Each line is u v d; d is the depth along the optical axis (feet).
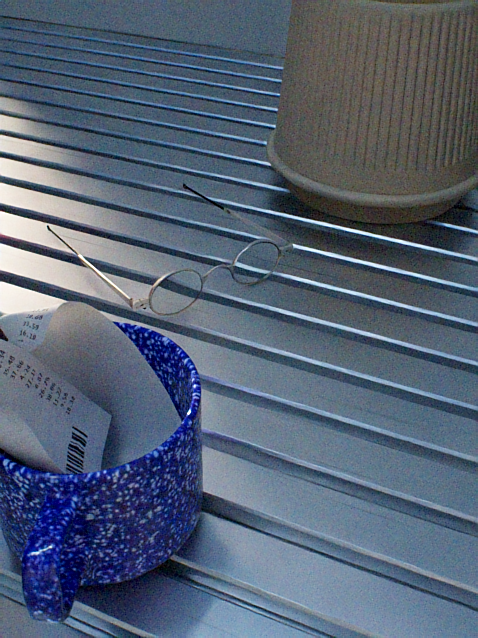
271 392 1.339
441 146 1.691
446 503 1.145
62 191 1.931
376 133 1.658
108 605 1.003
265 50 2.771
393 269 1.657
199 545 1.082
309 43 1.665
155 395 1.118
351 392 1.340
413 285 1.605
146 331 1.084
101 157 2.081
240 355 1.418
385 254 1.701
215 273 1.634
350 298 1.593
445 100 1.638
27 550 0.805
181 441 0.930
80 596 1.013
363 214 1.791
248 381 1.361
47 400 1.028
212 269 1.512
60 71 2.624
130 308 1.534
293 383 1.358
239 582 1.036
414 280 1.646
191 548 1.077
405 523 1.115
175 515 0.990
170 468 0.933
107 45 2.849
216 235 1.759
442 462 1.248
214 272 1.637
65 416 1.051
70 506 0.866
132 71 2.642
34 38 2.916
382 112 1.637
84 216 1.823
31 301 1.547
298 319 1.524
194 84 2.527
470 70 1.638
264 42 2.756
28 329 1.002
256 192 1.927
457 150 1.721
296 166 1.807
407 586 1.032
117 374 1.126
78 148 2.145
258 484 1.173
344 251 1.709
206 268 1.649
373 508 1.137
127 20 2.935
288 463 1.222
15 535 0.976
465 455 1.224
